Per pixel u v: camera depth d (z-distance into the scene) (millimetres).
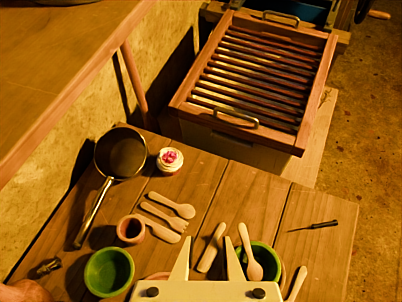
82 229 727
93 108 813
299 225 759
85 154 847
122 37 370
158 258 720
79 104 754
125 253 692
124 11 373
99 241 741
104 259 702
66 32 354
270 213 776
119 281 685
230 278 202
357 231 1581
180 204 782
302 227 757
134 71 842
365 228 1589
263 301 152
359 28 2419
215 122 881
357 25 2439
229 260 223
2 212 635
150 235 748
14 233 688
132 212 779
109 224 763
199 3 1259
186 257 228
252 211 779
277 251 727
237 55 1041
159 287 164
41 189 725
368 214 1628
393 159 1802
